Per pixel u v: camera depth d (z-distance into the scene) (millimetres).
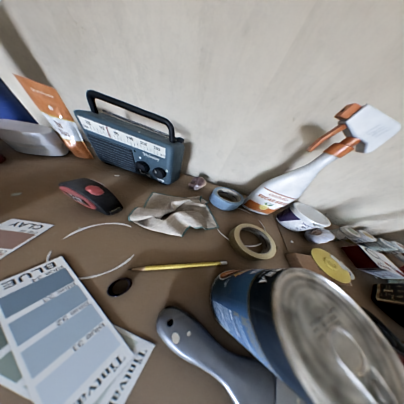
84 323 99
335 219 439
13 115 233
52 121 220
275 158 297
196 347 100
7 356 80
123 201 217
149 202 233
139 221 191
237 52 177
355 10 136
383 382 56
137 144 215
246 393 90
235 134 270
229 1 147
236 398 88
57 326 94
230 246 212
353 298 205
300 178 218
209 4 151
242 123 250
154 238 179
